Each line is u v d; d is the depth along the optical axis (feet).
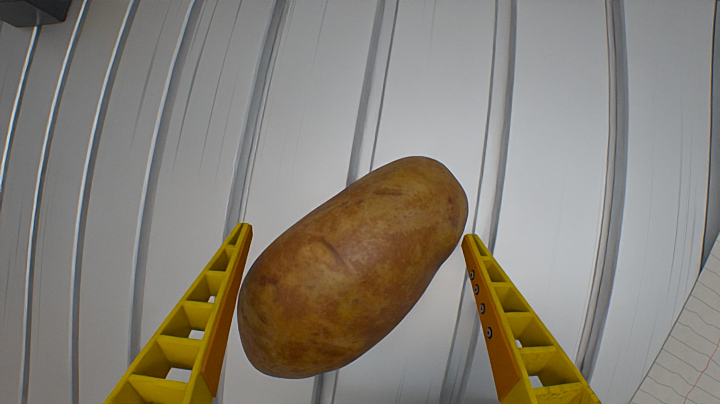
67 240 0.682
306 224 0.406
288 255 0.390
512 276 0.510
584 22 0.506
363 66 0.572
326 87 0.582
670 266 0.458
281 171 0.587
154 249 0.628
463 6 0.547
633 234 0.475
